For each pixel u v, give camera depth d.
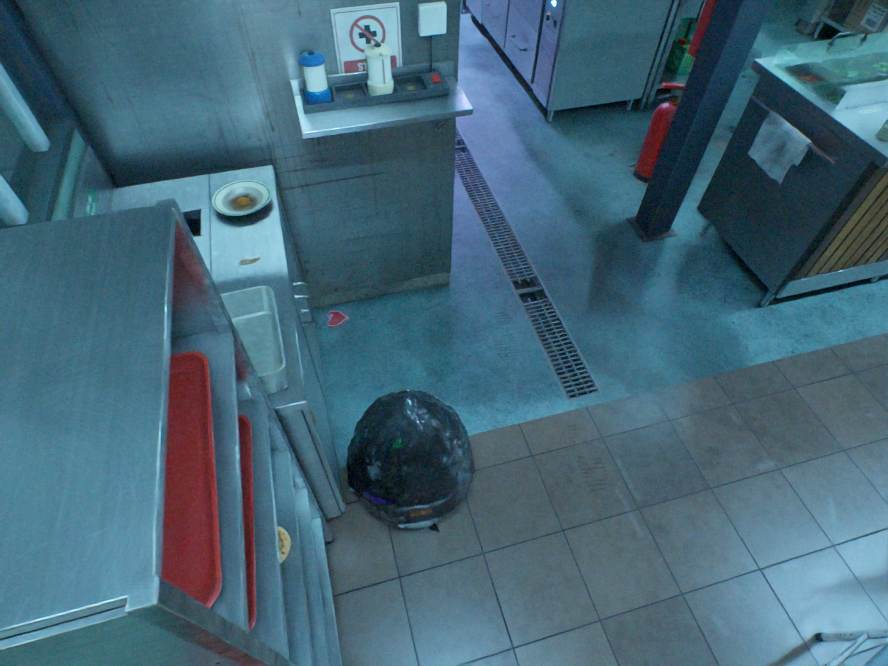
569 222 2.997
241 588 0.698
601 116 3.683
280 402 1.261
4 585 0.441
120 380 0.565
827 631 1.750
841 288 2.697
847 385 2.340
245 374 1.061
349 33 1.663
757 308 2.612
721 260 2.817
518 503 2.006
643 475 2.078
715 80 2.246
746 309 2.607
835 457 2.130
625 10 3.144
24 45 1.417
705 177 3.262
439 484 1.691
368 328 2.520
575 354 2.441
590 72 3.394
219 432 0.837
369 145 1.982
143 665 0.576
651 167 2.783
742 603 1.800
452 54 1.804
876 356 2.437
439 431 1.653
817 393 2.314
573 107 3.558
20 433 0.526
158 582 0.445
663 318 2.569
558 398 2.290
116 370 0.573
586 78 3.419
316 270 2.386
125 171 1.813
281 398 1.267
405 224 2.319
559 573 1.855
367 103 1.714
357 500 2.010
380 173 2.088
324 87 1.665
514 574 1.852
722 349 2.457
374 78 1.686
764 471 2.091
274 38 1.622
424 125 1.979
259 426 1.110
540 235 2.929
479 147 3.445
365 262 2.427
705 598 1.809
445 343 2.468
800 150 2.105
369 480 1.744
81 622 0.441
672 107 2.575
